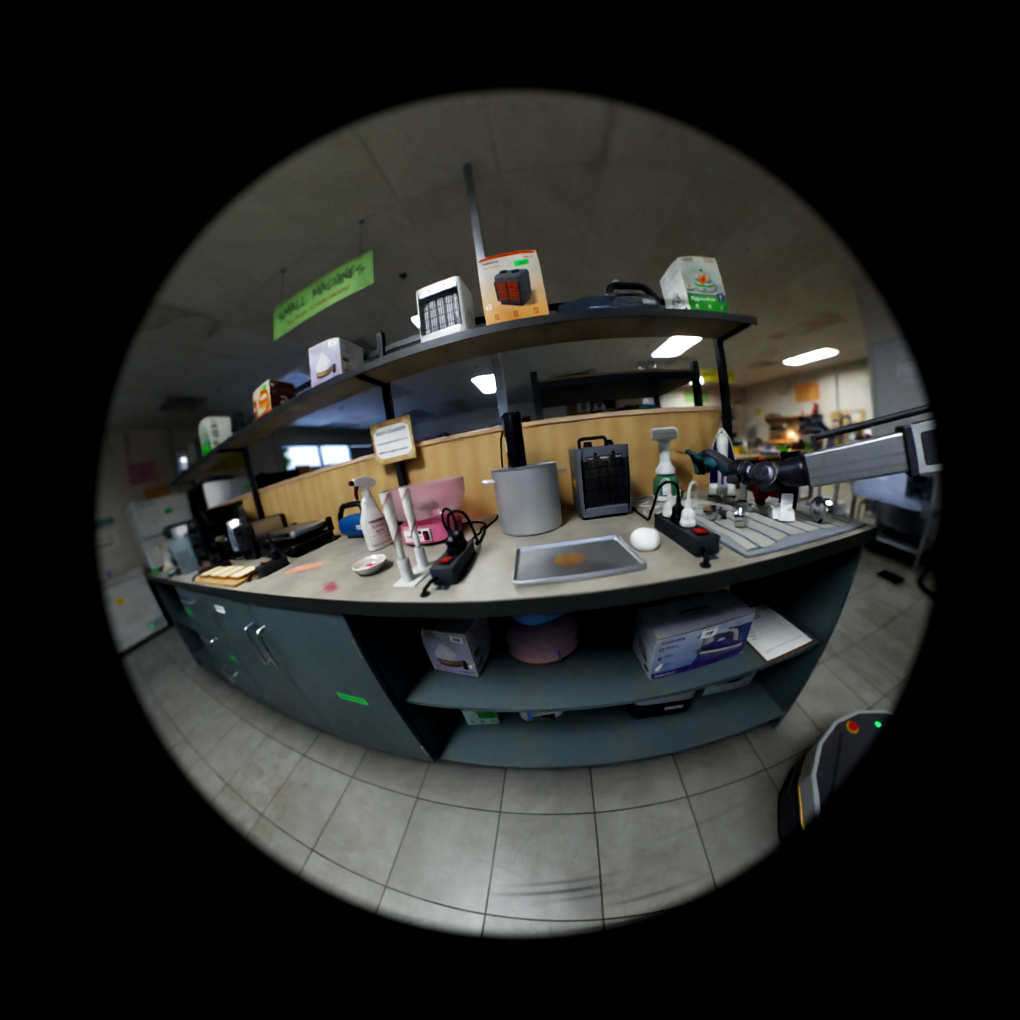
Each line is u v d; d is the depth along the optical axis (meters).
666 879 0.227
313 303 0.962
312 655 0.534
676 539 0.488
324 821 0.400
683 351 3.585
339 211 0.684
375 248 1.059
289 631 0.522
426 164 0.573
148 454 1.462
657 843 0.337
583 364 4.299
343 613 0.453
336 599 0.451
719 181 0.550
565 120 0.391
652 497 0.927
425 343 0.677
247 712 0.771
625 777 0.578
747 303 1.805
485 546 0.670
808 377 3.706
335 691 0.573
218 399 1.930
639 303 0.621
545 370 4.483
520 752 0.670
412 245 1.133
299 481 1.109
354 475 1.066
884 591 0.724
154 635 1.154
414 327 2.242
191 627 0.832
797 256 0.868
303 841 0.301
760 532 0.425
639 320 0.640
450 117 0.345
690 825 0.353
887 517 1.114
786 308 1.659
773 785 0.342
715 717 0.610
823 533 0.337
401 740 0.608
